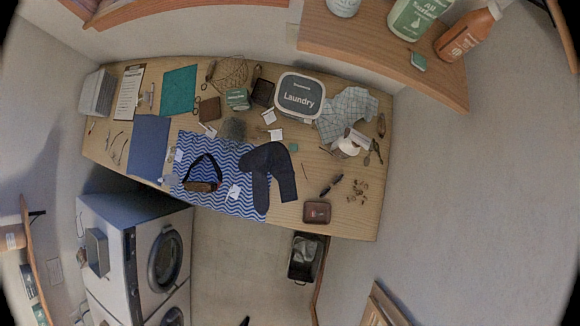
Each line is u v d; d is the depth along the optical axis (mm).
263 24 566
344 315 897
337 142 669
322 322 1230
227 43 702
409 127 646
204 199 786
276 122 797
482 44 245
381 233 749
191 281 1670
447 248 353
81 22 357
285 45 669
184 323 1478
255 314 1657
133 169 790
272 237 1683
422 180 528
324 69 780
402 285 506
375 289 645
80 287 689
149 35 615
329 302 1208
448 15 281
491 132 248
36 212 354
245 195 787
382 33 308
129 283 752
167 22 546
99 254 622
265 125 797
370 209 783
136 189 1564
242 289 1667
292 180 785
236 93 681
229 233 1685
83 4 270
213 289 1667
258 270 1673
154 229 1053
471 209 296
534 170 120
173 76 806
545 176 89
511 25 128
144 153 793
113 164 797
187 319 1560
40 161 405
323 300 1361
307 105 684
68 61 511
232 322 1653
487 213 242
